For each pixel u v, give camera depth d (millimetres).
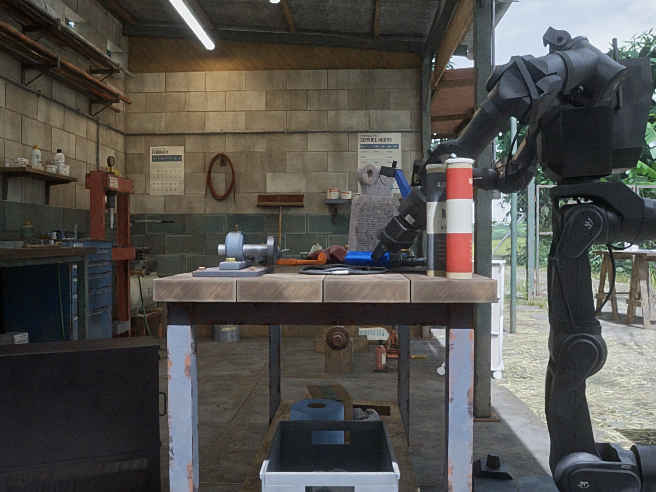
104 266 4191
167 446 2666
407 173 5703
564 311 1616
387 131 5686
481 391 3076
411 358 4282
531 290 9178
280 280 1160
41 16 3772
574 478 1567
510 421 3034
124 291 5024
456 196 1184
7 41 3478
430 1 4748
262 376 4090
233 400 3456
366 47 5596
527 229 9205
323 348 4983
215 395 3566
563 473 1584
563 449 1620
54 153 4424
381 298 1155
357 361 4585
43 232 4270
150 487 2124
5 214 3780
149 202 5806
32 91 4055
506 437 2785
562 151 1561
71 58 4668
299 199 5690
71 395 2008
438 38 4827
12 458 1929
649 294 6933
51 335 3685
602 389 3679
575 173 1575
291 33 5623
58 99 4464
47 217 4321
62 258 3241
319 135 5732
